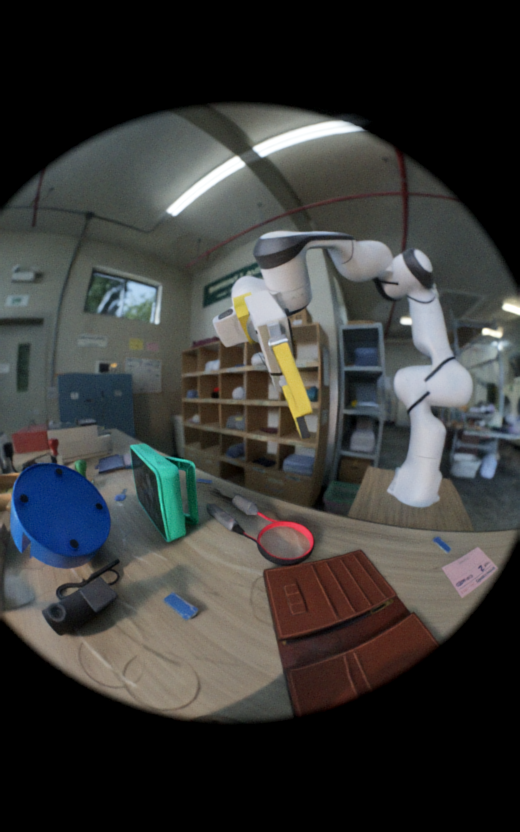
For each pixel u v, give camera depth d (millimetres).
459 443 1703
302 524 252
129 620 85
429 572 85
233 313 292
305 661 51
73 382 1296
